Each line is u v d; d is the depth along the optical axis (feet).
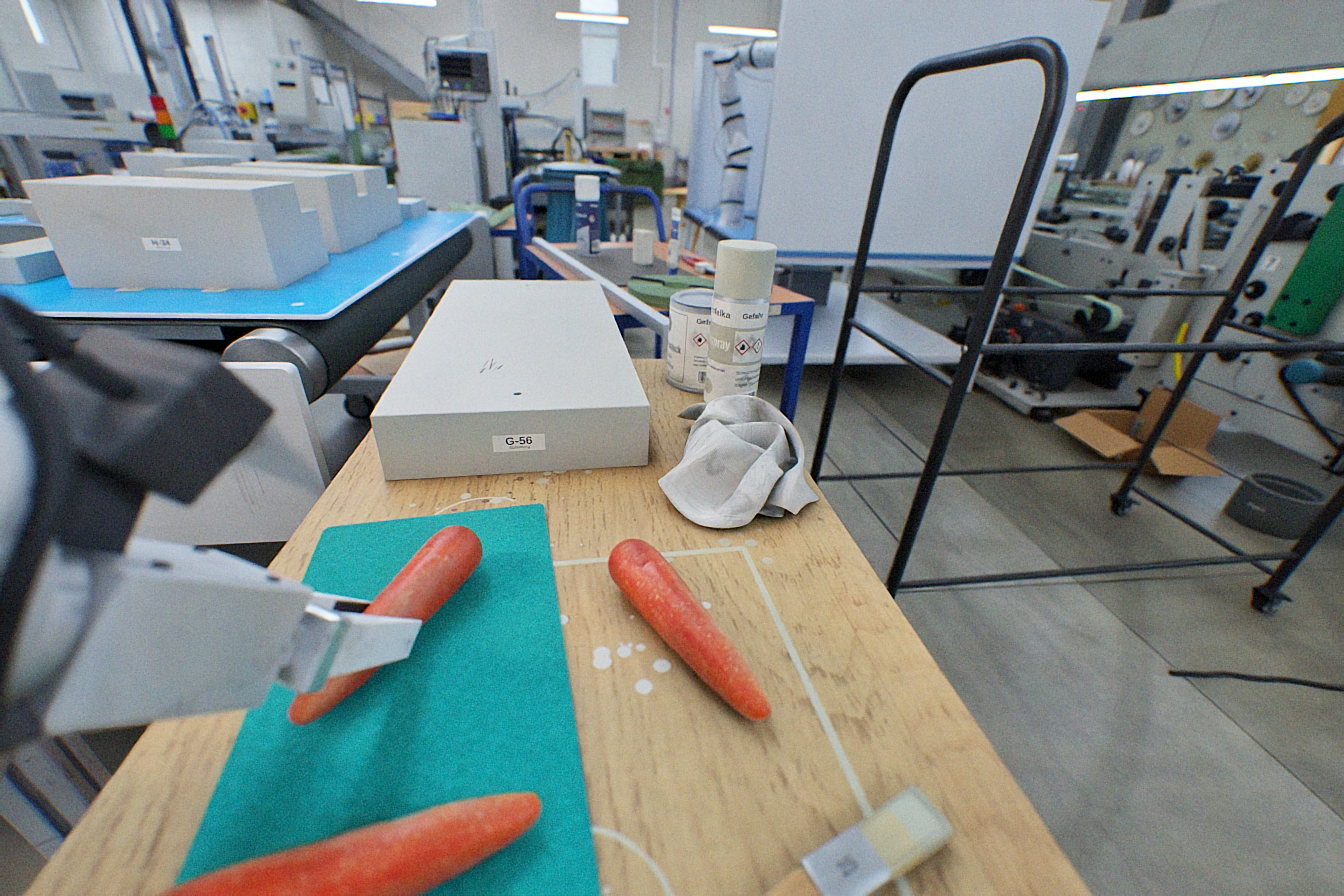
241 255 2.862
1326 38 9.695
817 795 0.953
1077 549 5.900
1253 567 5.765
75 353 0.555
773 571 1.454
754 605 1.343
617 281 4.346
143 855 0.831
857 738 1.049
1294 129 15.209
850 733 1.057
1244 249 7.229
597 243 5.217
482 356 2.116
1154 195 8.361
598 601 1.331
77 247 2.736
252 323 2.547
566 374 1.992
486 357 2.108
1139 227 8.598
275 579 0.785
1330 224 6.193
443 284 6.614
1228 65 11.178
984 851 0.887
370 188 4.551
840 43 6.744
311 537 1.491
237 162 5.254
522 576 1.382
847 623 1.305
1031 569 5.575
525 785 0.936
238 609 0.717
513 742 1.002
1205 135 17.395
